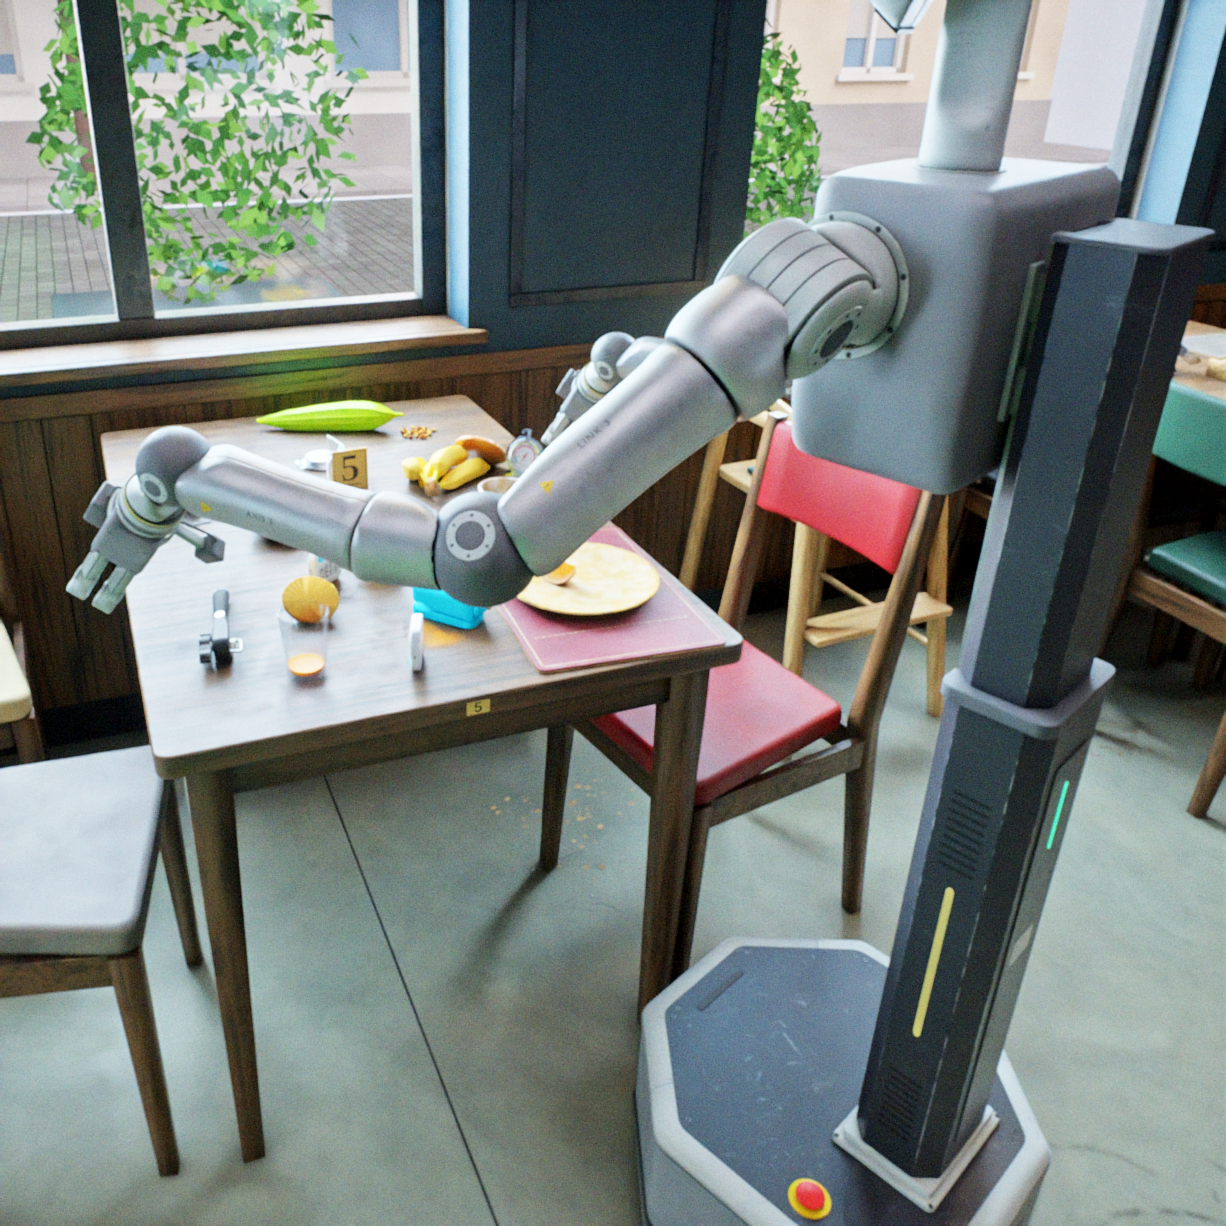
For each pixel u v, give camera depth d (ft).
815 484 6.405
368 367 7.984
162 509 3.424
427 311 8.513
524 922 6.731
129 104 7.234
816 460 6.383
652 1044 4.926
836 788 7.928
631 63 7.790
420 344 7.972
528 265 8.125
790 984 5.216
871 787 6.378
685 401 2.912
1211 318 10.822
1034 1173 4.389
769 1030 4.978
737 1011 5.072
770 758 5.840
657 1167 4.589
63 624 7.968
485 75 7.471
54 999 6.180
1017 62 3.131
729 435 9.359
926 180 3.073
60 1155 5.333
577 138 7.870
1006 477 3.317
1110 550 3.327
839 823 7.582
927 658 8.657
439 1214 5.082
